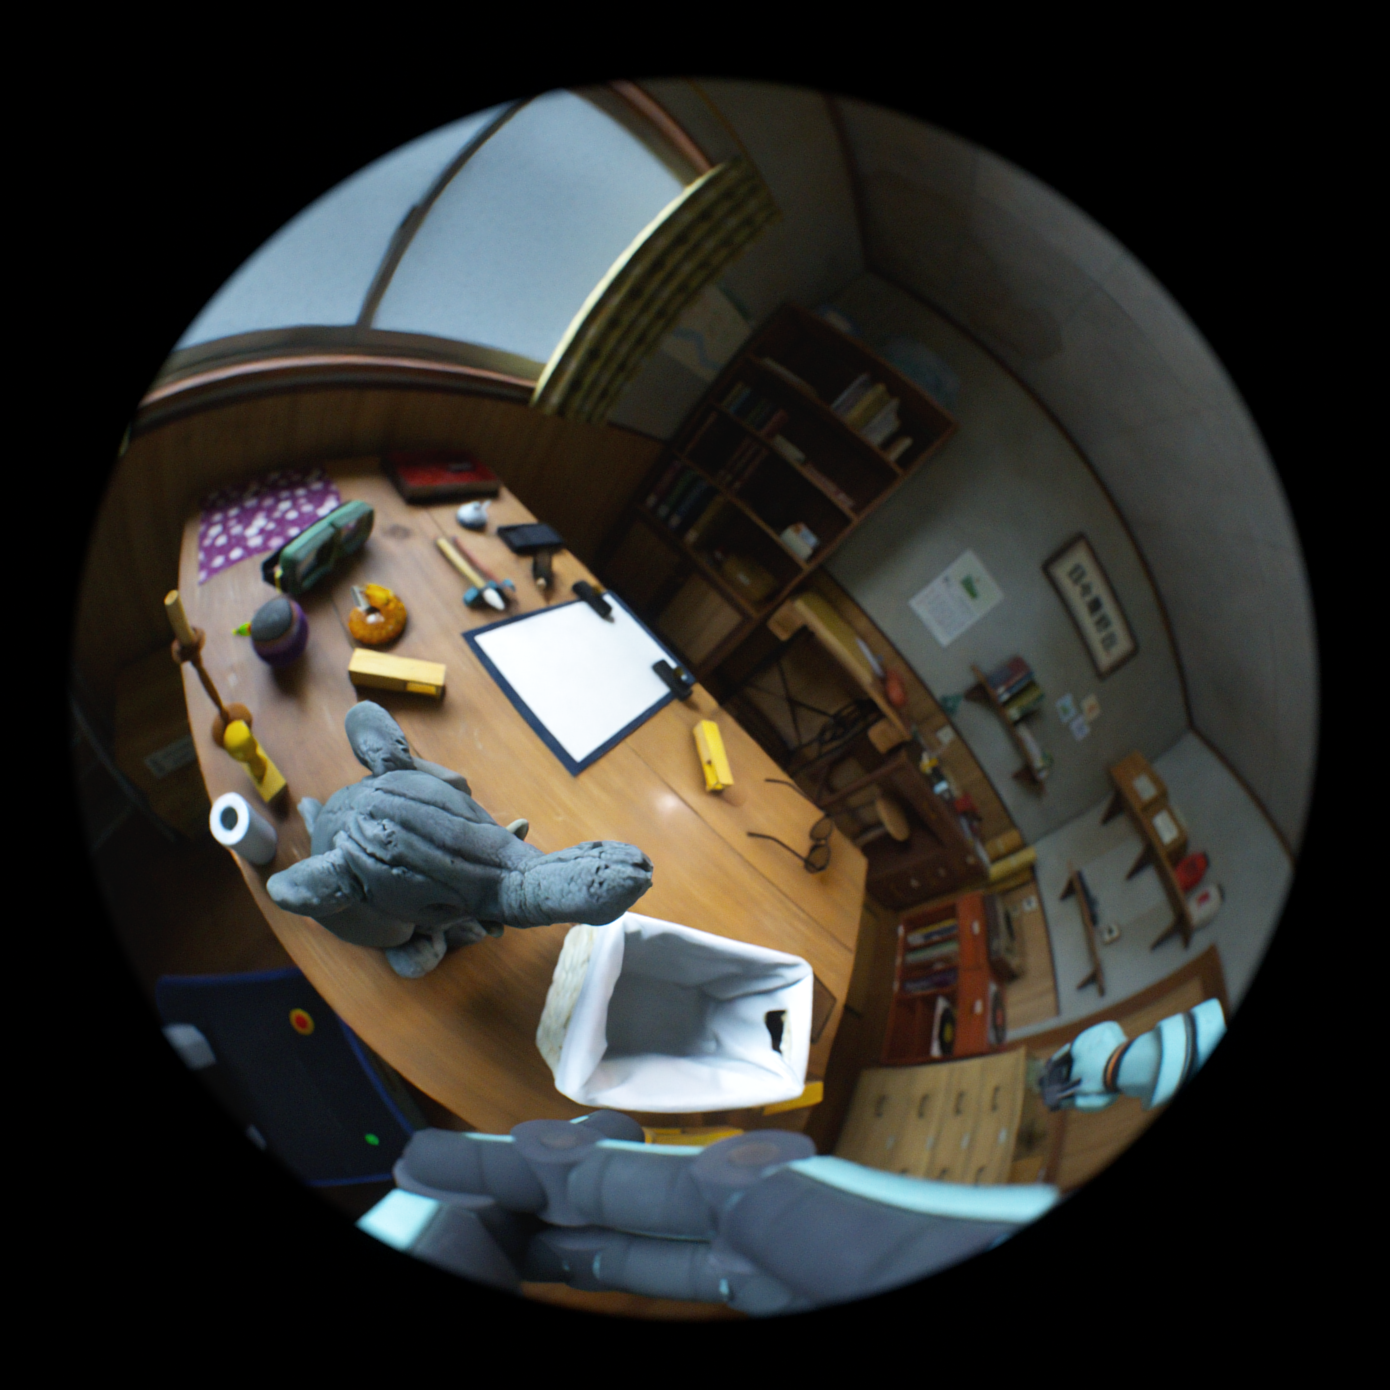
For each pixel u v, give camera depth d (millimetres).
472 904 146
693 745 615
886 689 1450
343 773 259
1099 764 1258
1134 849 878
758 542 1739
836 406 1133
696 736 618
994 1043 705
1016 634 1331
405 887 122
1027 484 1017
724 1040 272
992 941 1106
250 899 341
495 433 763
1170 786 810
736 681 2160
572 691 518
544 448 958
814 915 537
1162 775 902
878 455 1122
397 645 374
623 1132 57
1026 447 937
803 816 683
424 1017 181
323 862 107
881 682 1589
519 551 625
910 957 1453
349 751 274
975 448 1073
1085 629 1104
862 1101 821
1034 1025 734
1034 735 1446
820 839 618
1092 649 1112
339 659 308
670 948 259
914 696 1714
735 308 834
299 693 254
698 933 263
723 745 664
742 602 1625
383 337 318
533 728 443
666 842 467
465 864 143
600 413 928
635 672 629
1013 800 1627
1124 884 823
